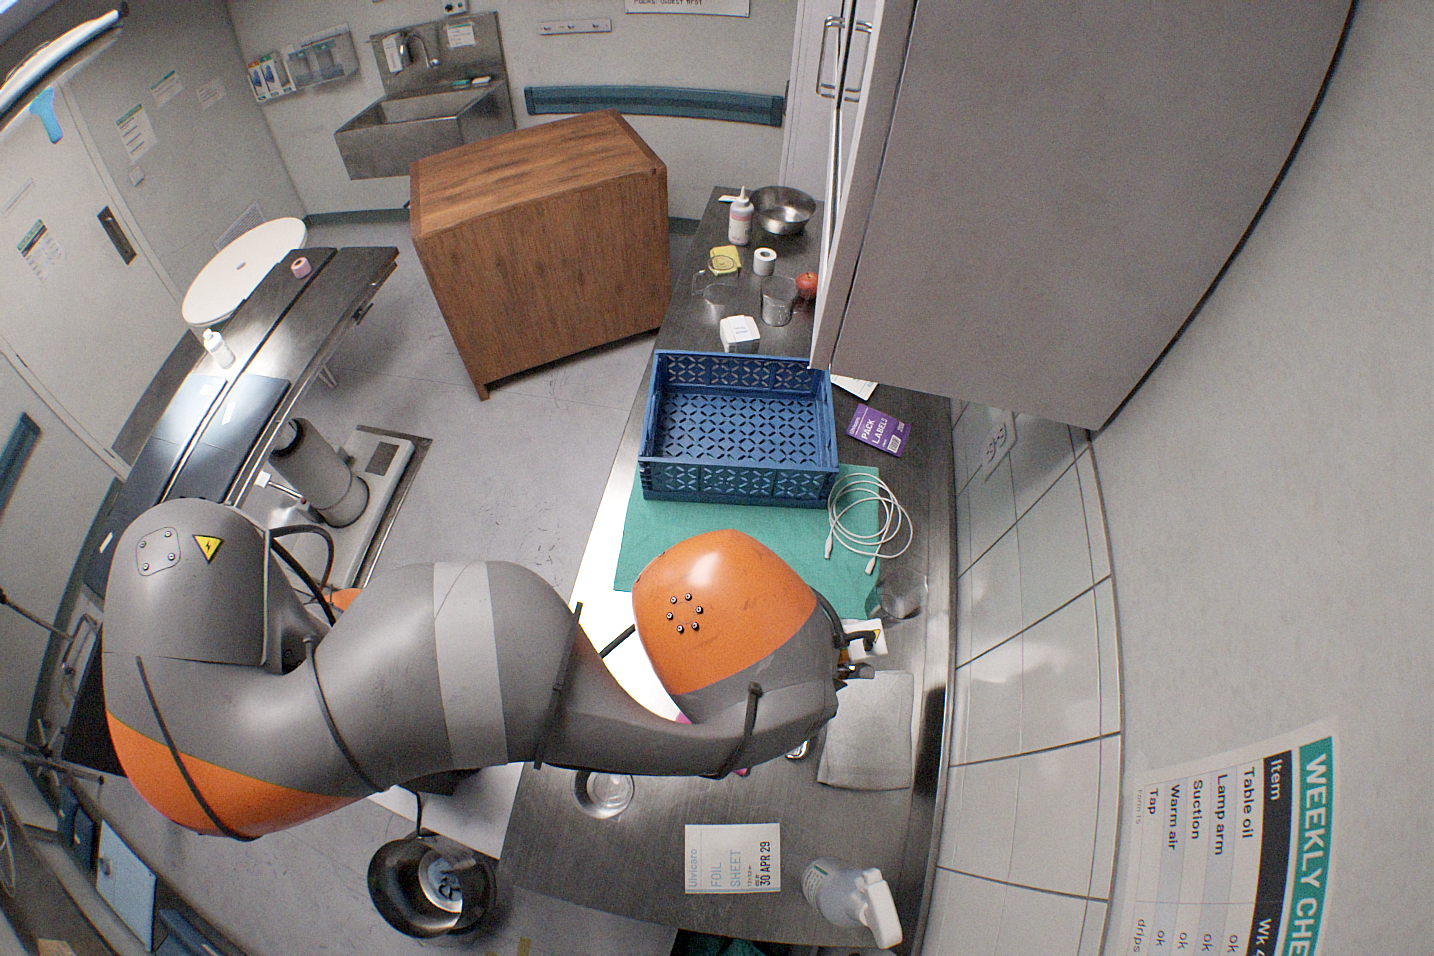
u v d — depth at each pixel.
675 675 0.355
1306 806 0.143
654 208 1.890
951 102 0.283
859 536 0.982
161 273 1.995
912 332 0.456
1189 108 0.219
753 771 0.771
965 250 0.375
